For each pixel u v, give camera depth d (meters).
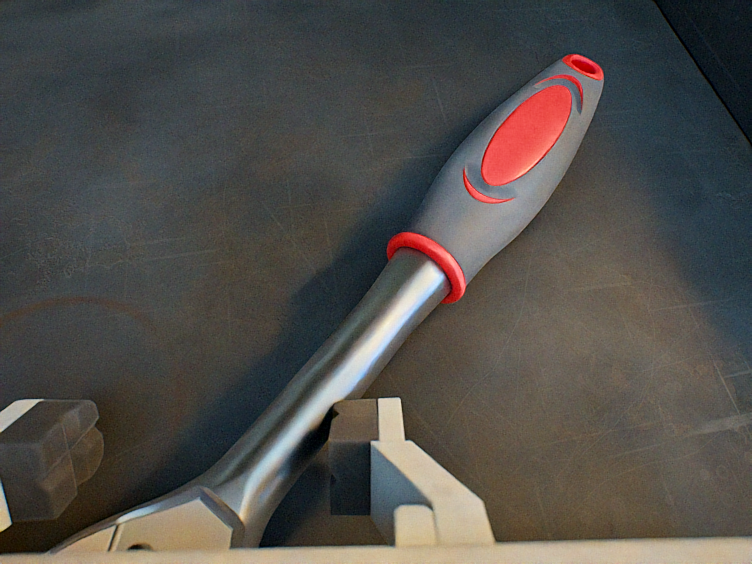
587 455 0.121
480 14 0.201
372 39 0.188
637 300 0.144
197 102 0.166
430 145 0.165
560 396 0.128
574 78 0.153
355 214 0.150
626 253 0.151
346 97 0.172
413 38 0.190
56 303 0.129
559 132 0.141
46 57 0.170
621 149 0.172
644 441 0.124
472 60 0.187
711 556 0.053
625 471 0.120
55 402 0.097
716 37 0.186
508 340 0.134
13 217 0.140
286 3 0.194
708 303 0.145
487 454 0.120
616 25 0.206
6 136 0.153
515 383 0.129
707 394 0.132
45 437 0.086
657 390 0.131
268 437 0.093
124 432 0.115
